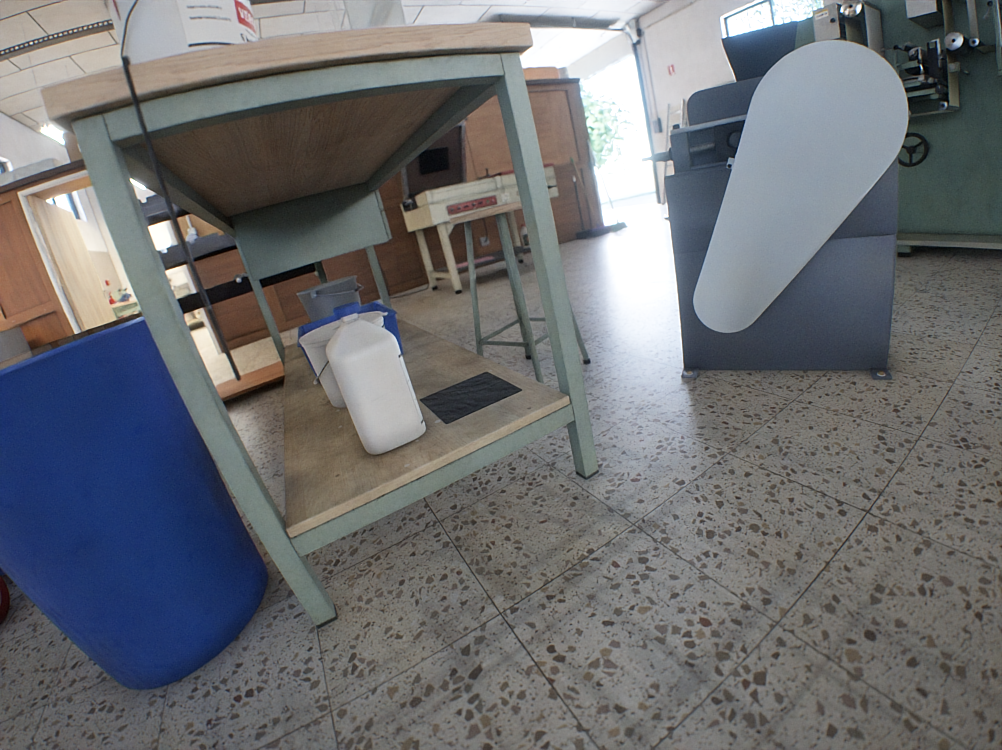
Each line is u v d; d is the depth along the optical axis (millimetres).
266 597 779
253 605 740
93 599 510
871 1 1717
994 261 1541
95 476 504
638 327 1797
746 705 434
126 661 557
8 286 2828
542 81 4897
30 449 438
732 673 475
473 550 805
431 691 547
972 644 390
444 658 595
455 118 864
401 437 806
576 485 922
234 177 948
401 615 688
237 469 573
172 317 495
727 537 684
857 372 1044
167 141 577
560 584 684
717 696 454
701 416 1054
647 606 604
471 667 573
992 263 1524
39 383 443
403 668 589
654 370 1370
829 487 716
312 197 1611
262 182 1107
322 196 1629
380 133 974
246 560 758
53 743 482
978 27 1375
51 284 3006
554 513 854
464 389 1006
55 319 3086
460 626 645
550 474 983
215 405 543
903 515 604
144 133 396
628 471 924
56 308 3062
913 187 1937
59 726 514
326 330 1100
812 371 1113
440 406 945
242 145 734
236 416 1927
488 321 2489
